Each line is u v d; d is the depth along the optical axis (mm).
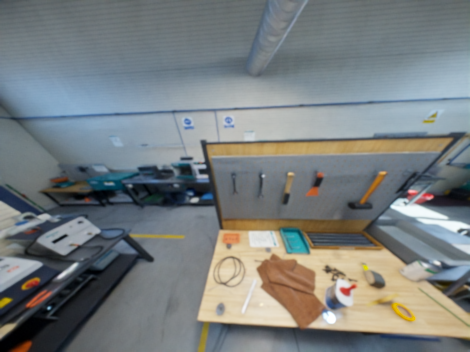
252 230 979
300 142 547
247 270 687
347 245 795
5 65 1831
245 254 781
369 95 1853
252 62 1493
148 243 1717
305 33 1518
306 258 744
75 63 1782
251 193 721
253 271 681
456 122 2013
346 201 726
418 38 1502
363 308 524
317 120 2085
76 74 1857
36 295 667
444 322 479
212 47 1625
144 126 2269
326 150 564
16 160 2298
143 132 2336
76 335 921
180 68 1764
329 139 532
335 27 1480
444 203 2413
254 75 1737
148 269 1373
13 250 869
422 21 1425
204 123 2192
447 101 1855
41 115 2233
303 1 804
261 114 2068
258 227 951
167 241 1741
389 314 505
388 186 648
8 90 2021
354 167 591
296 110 2011
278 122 2130
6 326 555
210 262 1429
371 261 714
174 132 2310
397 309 508
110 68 1798
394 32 1483
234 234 932
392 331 461
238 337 889
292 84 1815
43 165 2606
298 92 1869
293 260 709
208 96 1950
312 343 853
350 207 699
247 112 2059
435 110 1926
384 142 531
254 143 559
